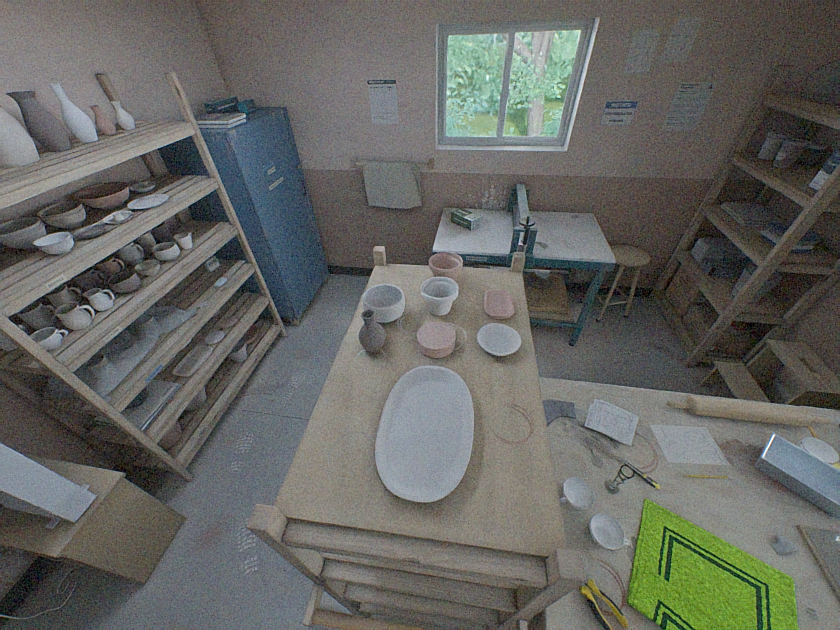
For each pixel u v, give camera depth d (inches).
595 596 36.23
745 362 95.84
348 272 143.24
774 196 94.34
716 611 34.83
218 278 91.15
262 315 118.65
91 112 68.37
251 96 103.09
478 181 108.37
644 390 55.62
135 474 81.98
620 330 113.16
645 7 75.99
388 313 36.63
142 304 64.46
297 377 102.85
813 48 75.72
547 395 55.54
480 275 45.59
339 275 143.73
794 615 34.44
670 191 100.53
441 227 103.31
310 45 91.74
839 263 73.57
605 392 55.59
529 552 21.90
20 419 61.71
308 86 98.53
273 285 107.60
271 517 21.90
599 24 79.14
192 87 91.09
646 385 96.24
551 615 35.21
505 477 25.51
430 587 30.30
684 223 106.00
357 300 130.35
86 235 56.67
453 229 102.05
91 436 70.02
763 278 78.38
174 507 75.99
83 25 65.71
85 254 54.21
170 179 79.56
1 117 48.28
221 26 92.37
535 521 23.23
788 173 77.20
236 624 60.70
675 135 91.04
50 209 60.82
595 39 81.00
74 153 55.64
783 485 43.92
